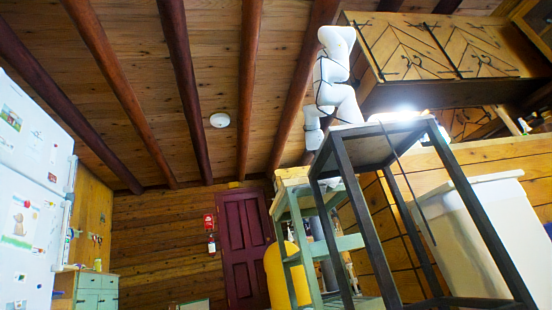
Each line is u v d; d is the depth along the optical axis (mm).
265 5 2063
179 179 4656
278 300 2209
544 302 826
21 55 1884
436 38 2066
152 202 4516
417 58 1903
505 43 2252
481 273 887
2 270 1179
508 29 2376
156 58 2298
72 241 3088
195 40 2218
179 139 3523
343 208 1782
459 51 2035
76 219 3231
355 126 832
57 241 1603
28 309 1304
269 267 2341
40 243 1452
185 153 3886
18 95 1415
